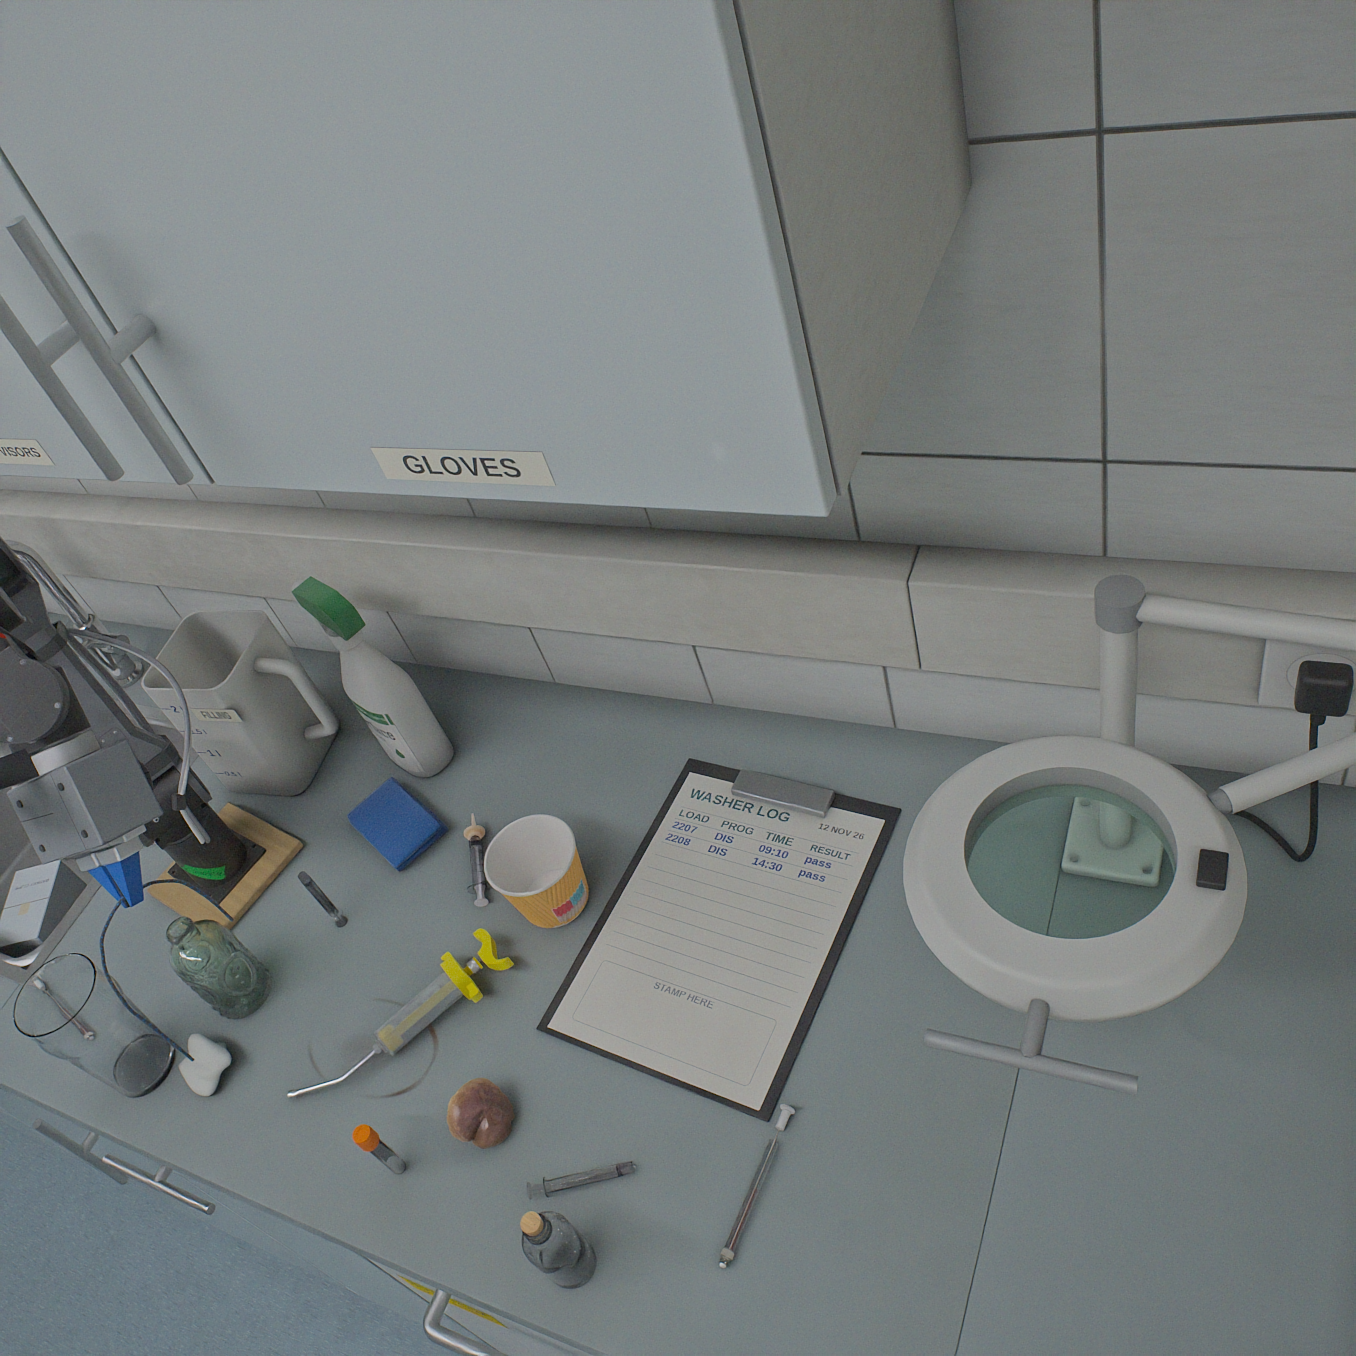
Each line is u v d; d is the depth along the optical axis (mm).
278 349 601
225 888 1238
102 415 711
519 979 1079
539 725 1307
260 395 635
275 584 1340
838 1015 970
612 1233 891
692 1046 982
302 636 1503
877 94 543
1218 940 643
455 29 429
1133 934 648
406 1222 941
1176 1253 775
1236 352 743
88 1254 1960
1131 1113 849
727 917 1062
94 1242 1974
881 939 1008
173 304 607
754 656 1170
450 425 593
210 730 1265
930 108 628
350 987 1124
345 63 458
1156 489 843
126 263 597
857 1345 790
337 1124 1022
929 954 986
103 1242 1970
